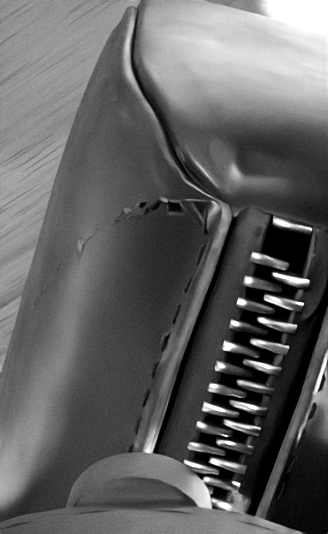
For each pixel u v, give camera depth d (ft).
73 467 0.518
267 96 0.490
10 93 0.785
